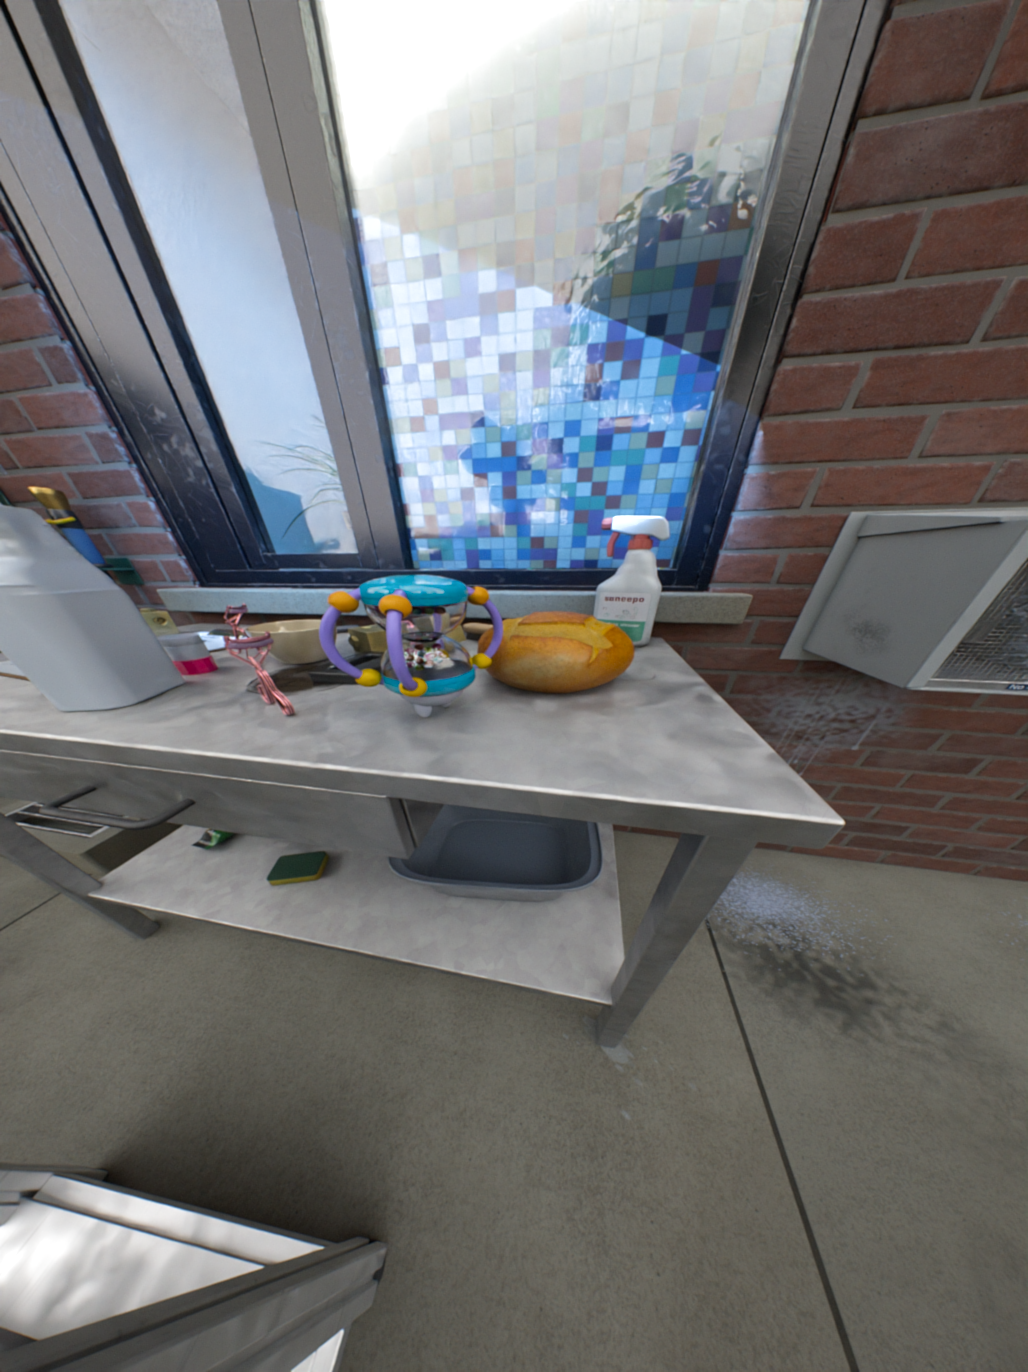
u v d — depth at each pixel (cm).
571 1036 60.8
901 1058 58.0
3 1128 51.1
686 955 73.4
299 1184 46.4
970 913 81.9
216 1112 52.5
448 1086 55.1
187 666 43.9
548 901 64.9
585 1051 59.0
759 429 49.8
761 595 62.0
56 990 67.8
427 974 70.2
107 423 65.5
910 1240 42.4
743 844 23.8
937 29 32.0
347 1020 63.1
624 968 44.3
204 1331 17.4
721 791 21.3
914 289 40.4
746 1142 49.6
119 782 31.9
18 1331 32.0
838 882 90.1
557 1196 45.4
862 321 42.4
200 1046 59.8
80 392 62.9
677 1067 57.0
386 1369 35.7
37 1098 54.0
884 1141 49.6
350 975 70.1
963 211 37.1
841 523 54.2
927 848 89.2
